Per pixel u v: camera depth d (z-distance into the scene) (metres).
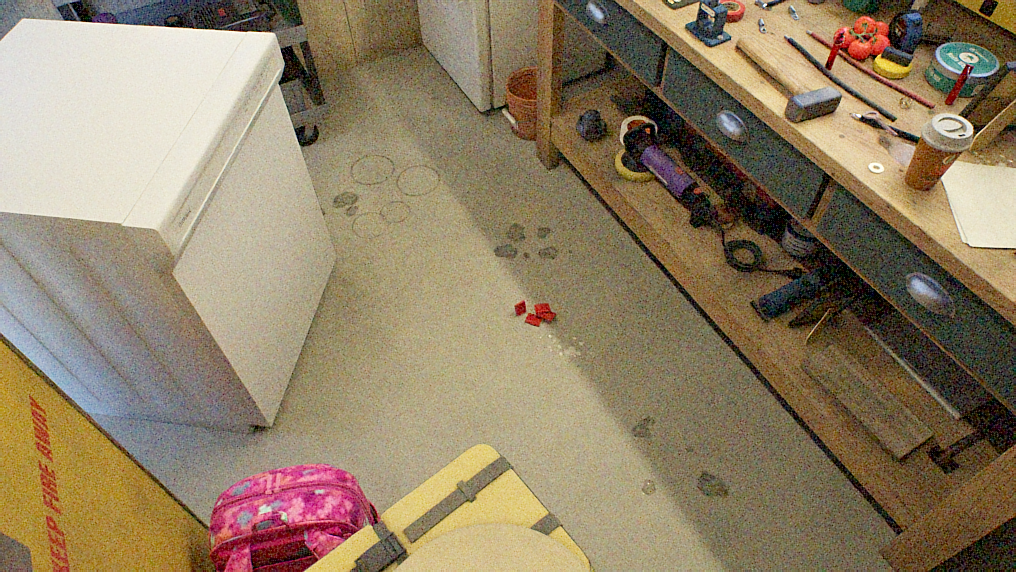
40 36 1.637
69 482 1.037
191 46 1.593
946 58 1.355
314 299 2.103
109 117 1.444
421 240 2.377
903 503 1.560
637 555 1.720
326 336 2.148
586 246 2.338
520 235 2.377
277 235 1.808
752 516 1.770
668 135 2.233
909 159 1.259
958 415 1.640
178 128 1.415
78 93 1.498
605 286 2.232
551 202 2.468
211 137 1.400
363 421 1.967
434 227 2.412
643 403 1.974
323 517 1.364
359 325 2.169
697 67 1.502
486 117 2.766
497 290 2.236
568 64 2.765
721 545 1.728
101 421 1.993
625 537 1.747
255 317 1.731
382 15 2.888
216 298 1.537
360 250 2.358
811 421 1.745
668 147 2.261
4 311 1.595
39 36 1.637
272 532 1.341
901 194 1.206
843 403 1.661
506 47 2.554
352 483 1.473
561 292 2.223
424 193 2.516
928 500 1.533
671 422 1.935
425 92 2.876
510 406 1.981
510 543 1.073
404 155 2.644
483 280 2.263
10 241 1.366
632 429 1.926
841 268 1.864
